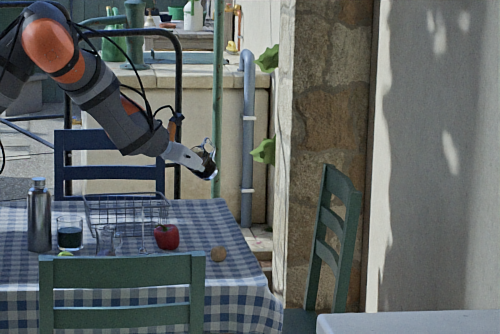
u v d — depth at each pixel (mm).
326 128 4741
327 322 2929
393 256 4429
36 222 3732
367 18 4672
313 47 4664
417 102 4120
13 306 3382
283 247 4883
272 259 5461
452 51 3754
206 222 4142
